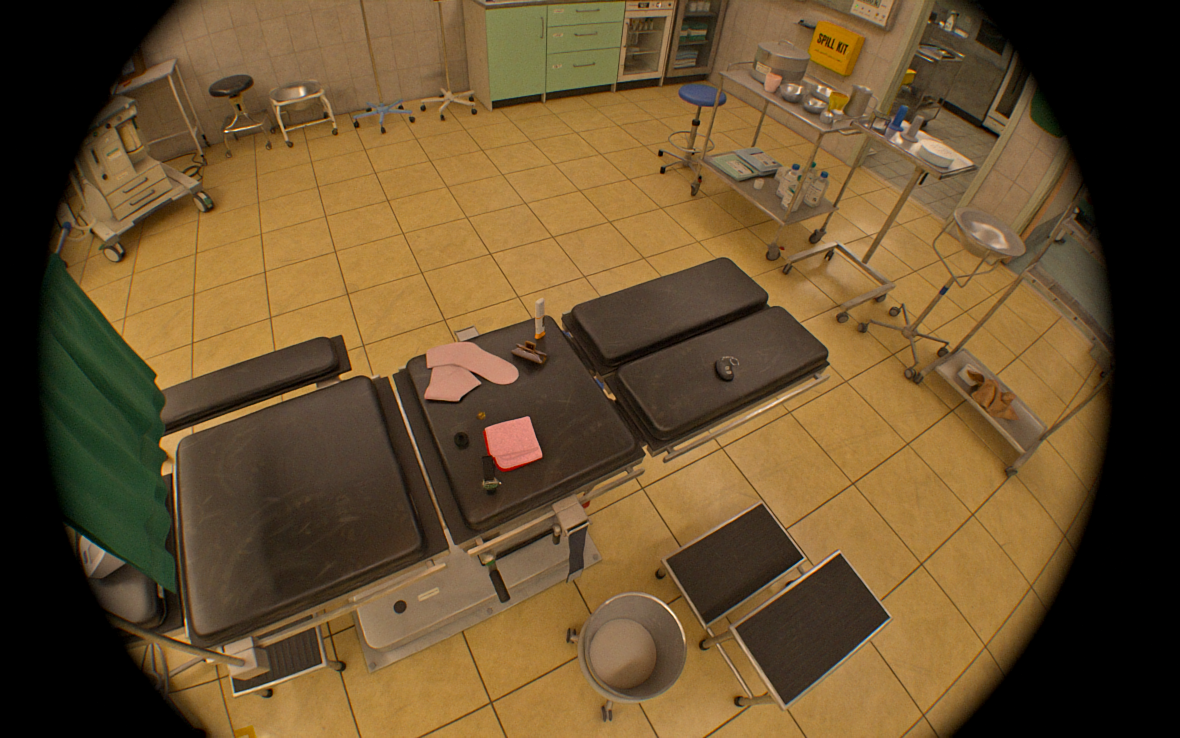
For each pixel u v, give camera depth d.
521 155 3.588
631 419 1.173
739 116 4.364
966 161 1.988
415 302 2.501
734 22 4.330
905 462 2.026
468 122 3.928
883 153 4.135
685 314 1.353
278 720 1.284
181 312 2.366
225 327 2.315
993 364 2.459
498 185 3.291
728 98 4.656
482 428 1.071
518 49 3.766
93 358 0.651
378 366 2.213
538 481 0.999
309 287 2.534
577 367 1.205
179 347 2.214
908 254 3.083
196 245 2.739
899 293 2.799
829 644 1.211
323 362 1.180
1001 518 1.852
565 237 2.942
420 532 0.921
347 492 0.953
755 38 4.198
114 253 2.545
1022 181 2.697
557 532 1.010
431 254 2.764
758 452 2.030
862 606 1.278
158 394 0.879
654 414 1.123
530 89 4.084
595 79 4.301
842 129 2.269
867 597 1.294
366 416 1.076
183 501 0.906
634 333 1.291
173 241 2.756
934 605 1.617
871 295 2.557
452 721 1.348
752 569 1.523
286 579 0.833
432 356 1.191
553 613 1.577
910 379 2.349
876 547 1.769
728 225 3.133
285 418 1.055
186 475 0.944
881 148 4.206
